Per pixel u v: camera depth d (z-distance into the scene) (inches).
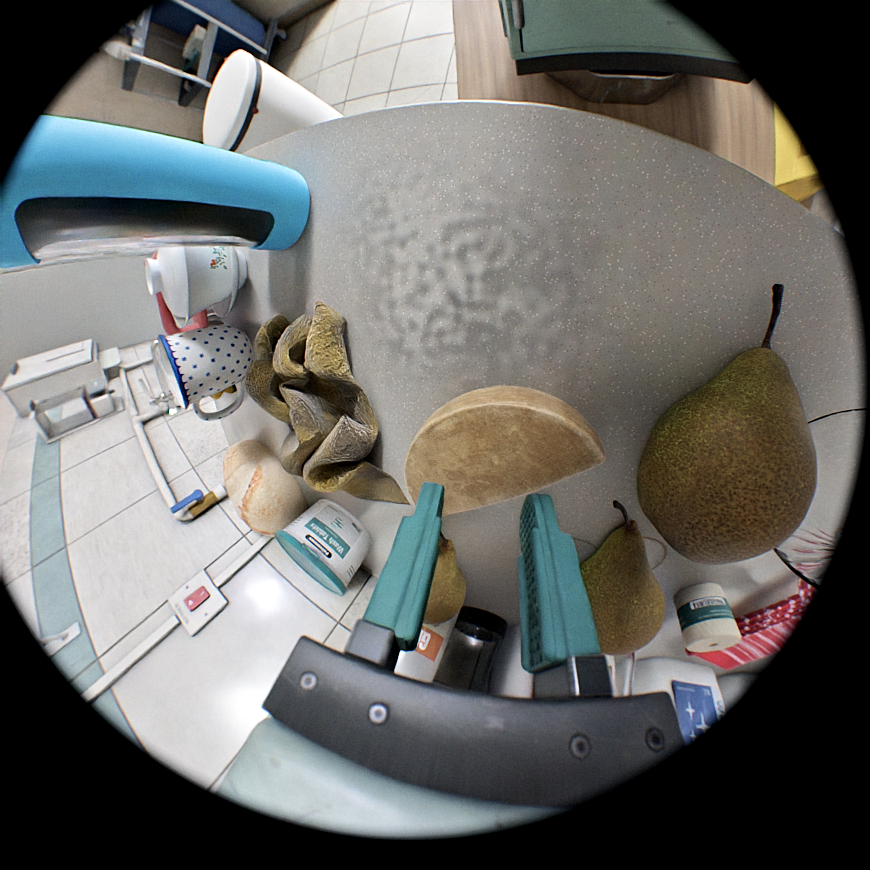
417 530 3.19
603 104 5.05
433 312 5.34
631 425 3.99
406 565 2.64
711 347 2.67
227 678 5.76
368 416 7.08
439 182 4.10
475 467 4.97
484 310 4.78
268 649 7.95
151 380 24.22
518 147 3.15
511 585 7.80
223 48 21.12
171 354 6.33
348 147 4.53
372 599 2.19
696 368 2.94
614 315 3.55
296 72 30.24
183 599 8.03
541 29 2.72
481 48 5.74
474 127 3.29
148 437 17.04
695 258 2.39
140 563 8.44
